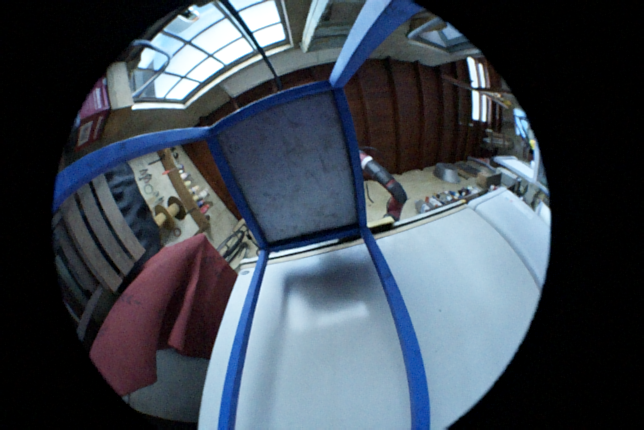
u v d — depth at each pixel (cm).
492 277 13.4
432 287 24.1
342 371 18.6
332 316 30.1
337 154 30.3
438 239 33.1
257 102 22.2
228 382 13.5
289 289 41.2
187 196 169.6
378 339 21.5
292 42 63.3
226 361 24.7
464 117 119.4
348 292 34.0
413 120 166.9
